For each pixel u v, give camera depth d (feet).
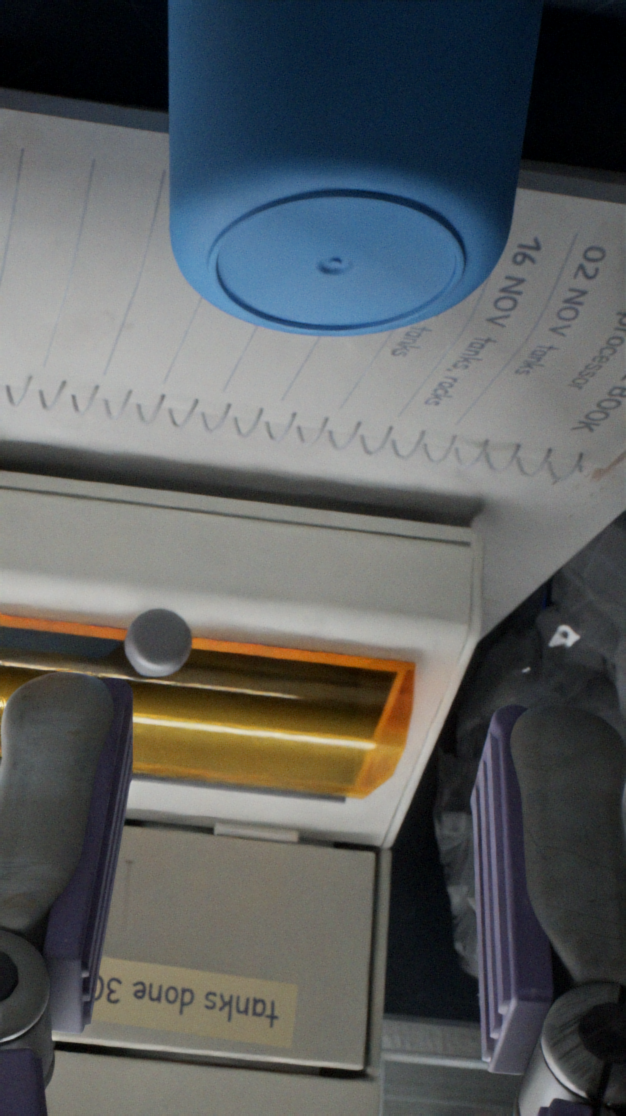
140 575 1.507
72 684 0.596
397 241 0.829
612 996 0.515
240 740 1.666
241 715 1.670
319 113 0.780
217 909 1.688
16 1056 0.519
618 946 0.529
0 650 1.659
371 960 1.717
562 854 0.545
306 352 1.278
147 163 1.133
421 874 2.148
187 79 0.833
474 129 0.790
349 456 1.471
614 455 1.395
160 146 1.126
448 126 0.783
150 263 1.190
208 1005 1.671
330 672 1.685
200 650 1.677
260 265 0.859
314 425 1.390
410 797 1.678
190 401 1.369
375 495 1.542
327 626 1.526
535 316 1.213
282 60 0.788
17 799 0.574
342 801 1.673
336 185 0.790
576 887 0.538
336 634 1.532
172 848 1.694
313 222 0.820
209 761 1.660
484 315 1.214
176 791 1.679
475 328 1.228
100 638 1.670
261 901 1.694
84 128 1.118
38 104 1.113
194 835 1.699
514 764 0.570
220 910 1.689
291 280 0.870
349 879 1.705
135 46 1.191
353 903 1.702
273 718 1.672
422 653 1.545
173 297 1.220
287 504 1.577
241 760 1.663
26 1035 0.531
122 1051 1.732
